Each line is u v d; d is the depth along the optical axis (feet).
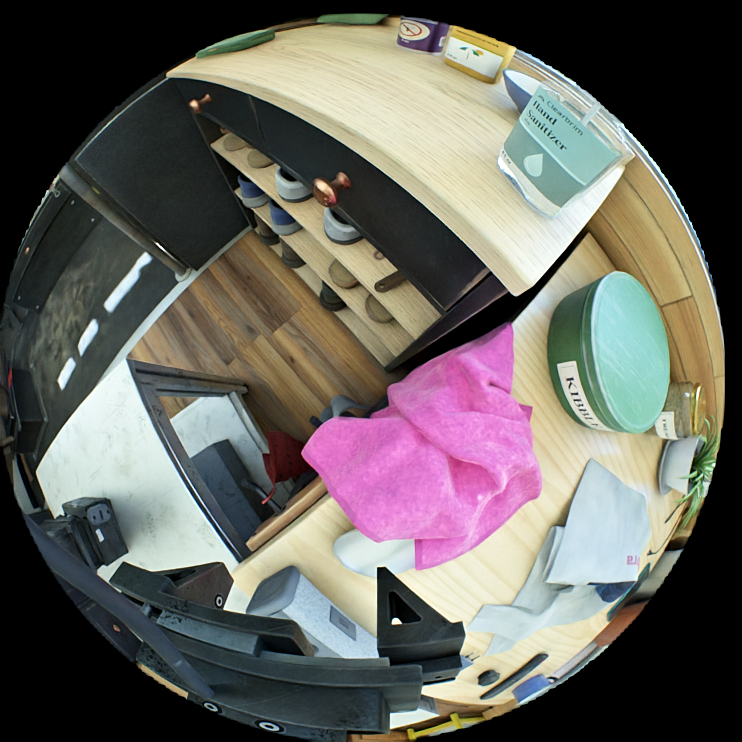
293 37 0.565
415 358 2.994
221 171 1.903
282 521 1.084
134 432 1.086
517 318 1.025
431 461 0.889
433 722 2.530
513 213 0.510
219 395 2.302
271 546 0.936
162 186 1.662
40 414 2.627
